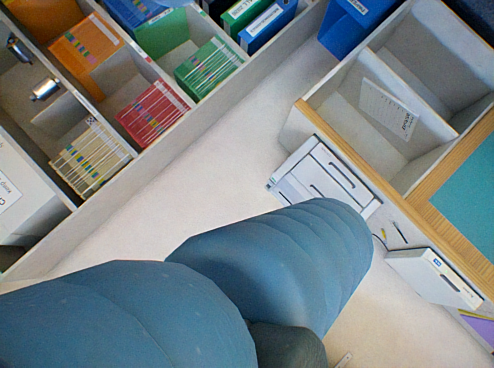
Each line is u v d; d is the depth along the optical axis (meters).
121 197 1.743
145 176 1.769
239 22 1.724
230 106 1.924
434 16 1.695
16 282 1.774
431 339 1.853
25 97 1.889
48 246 1.534
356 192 1.494
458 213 1.468
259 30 1.695
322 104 1.997
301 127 1.598
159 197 1.878
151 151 1.579
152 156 1.633
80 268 1.802
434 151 1.691
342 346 1.822
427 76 1.990
